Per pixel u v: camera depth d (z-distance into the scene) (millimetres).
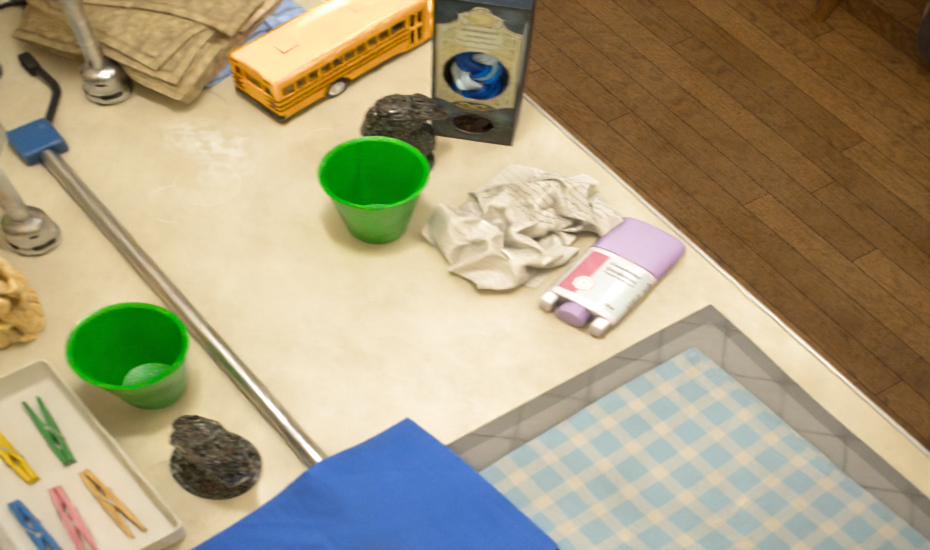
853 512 935
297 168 1114
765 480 948
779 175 2195
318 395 992
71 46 1138
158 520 930
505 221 1071
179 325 911
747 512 934
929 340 2020
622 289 1021
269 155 1121
